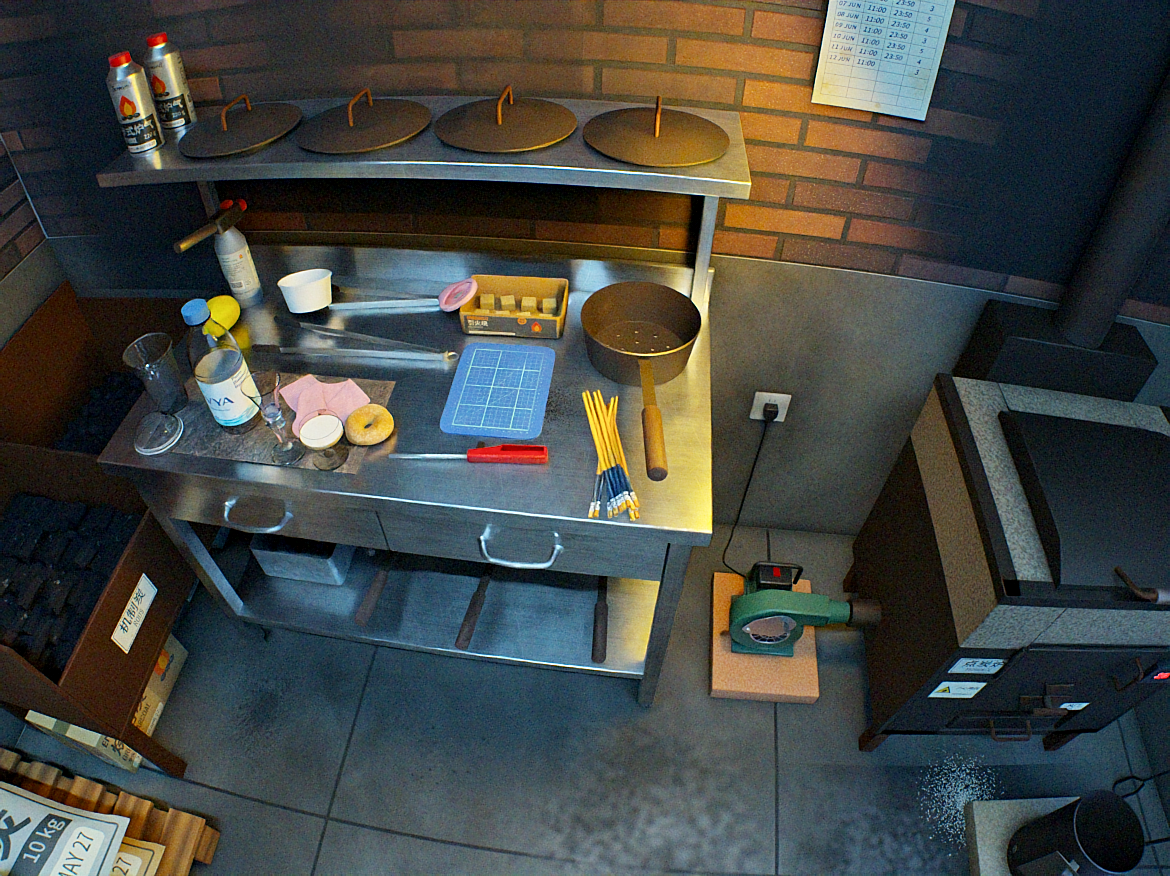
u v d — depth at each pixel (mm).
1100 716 1320
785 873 1377
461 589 1650
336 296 1445
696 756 1571
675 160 950
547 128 1010
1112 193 1058
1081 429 1158
